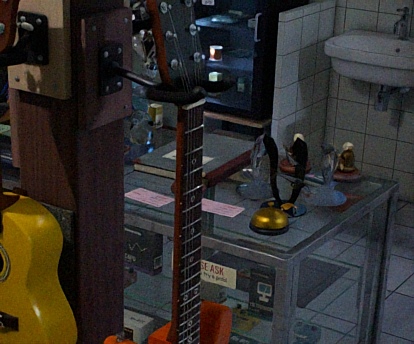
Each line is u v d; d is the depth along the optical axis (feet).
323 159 15.294
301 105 14.196
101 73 4.396
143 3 4.072
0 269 4.749
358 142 14.862
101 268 4.903
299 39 13.617
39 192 4.716
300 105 14.169
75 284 4.792
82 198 4.625
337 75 14.682
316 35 14.025
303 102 14.225
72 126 4.456
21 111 4.602
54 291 4.526
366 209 7.338
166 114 16.722
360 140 14.832
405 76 12.807
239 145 8.206
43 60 4.330
